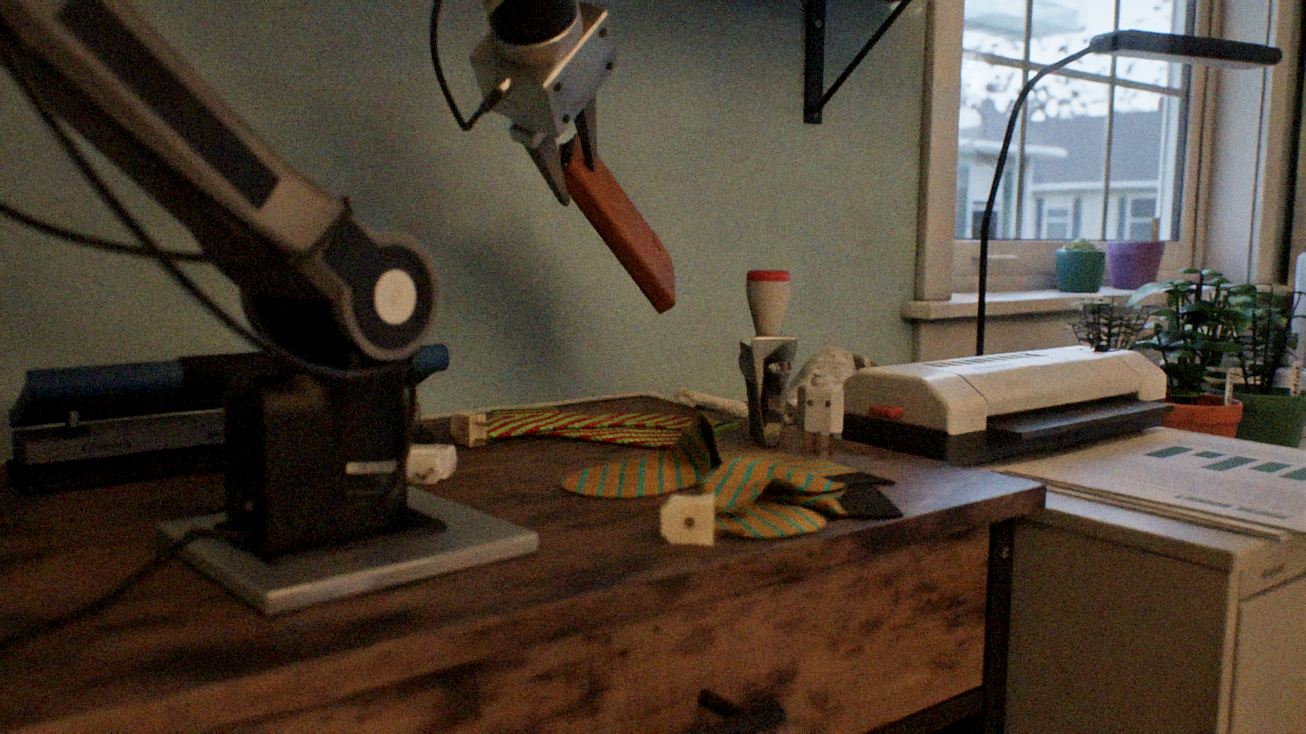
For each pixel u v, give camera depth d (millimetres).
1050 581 742
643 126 1071
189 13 801
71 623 449
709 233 1139
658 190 1091
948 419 826
